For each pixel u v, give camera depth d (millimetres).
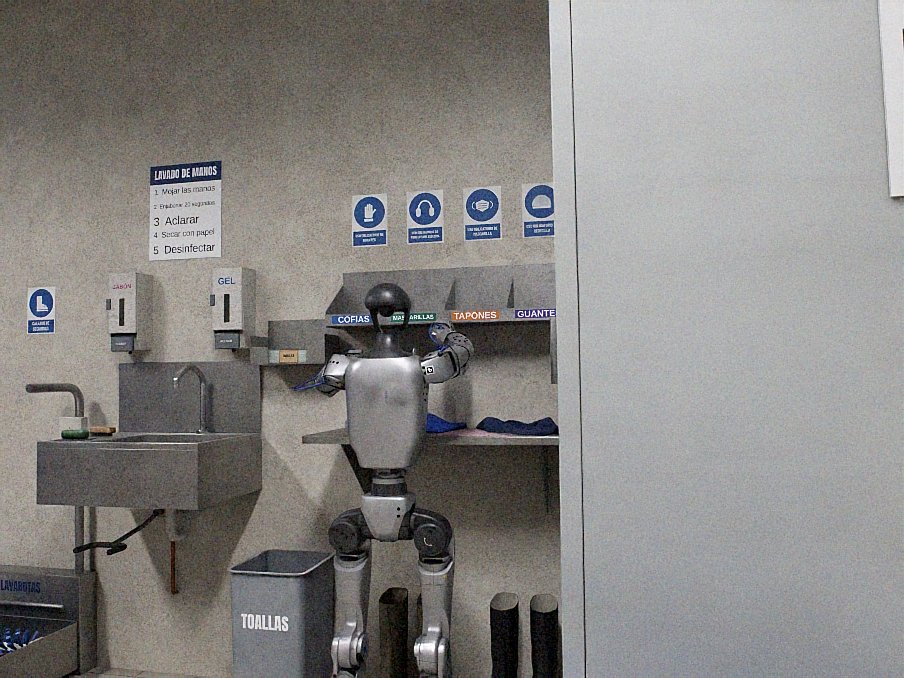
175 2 2766
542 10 2468
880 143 757
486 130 2490
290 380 2596
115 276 2644
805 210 770
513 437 2063
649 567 786
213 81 2715
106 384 2751
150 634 2667
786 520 760
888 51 757
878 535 741
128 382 2718
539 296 2424
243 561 2366
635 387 798
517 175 2460
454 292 2476
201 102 2722
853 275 757
